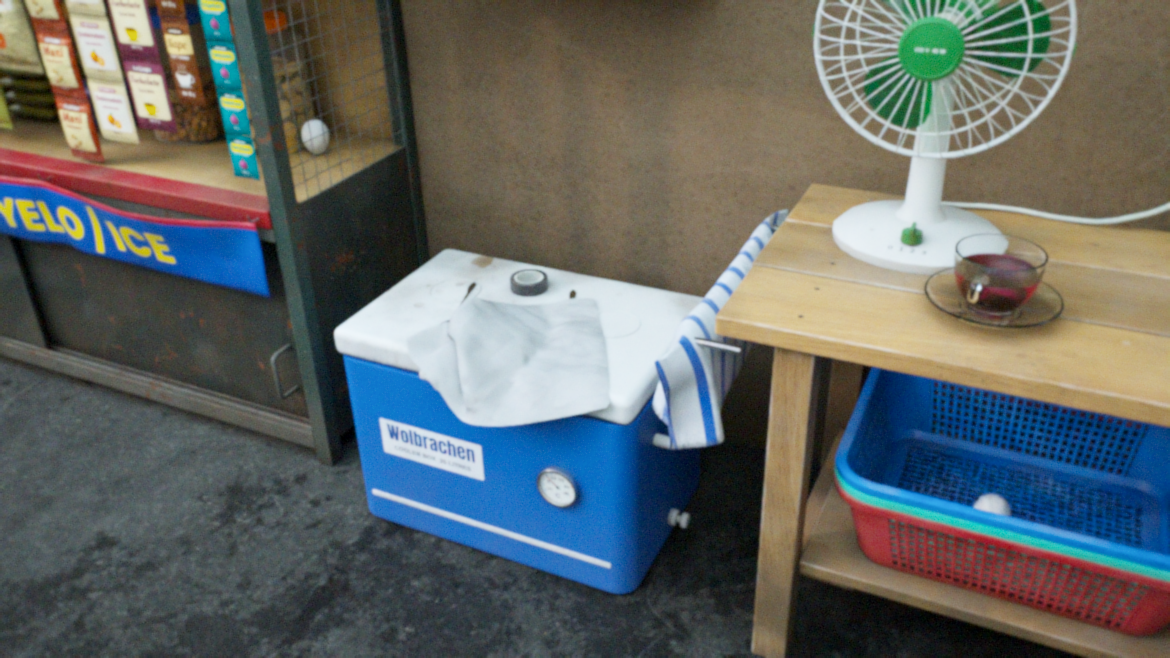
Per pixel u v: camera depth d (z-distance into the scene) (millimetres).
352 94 1731
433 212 1783
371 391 1435
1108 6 1187
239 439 1767
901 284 1133
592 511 1348
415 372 1388
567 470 1334
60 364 1911
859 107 1368
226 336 1690
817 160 1428
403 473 1487
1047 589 1117
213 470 1691
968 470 1351
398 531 1543
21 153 1725
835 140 1403
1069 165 1284
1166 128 1218
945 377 997
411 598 1418
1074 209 1306
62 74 1579
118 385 1857
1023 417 1468
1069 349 1002
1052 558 1065
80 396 1904
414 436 1438
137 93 1534
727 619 1367
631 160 1560
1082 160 1275
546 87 1567
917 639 1328
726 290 1251
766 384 1639
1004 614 1147
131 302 1763
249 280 1543
